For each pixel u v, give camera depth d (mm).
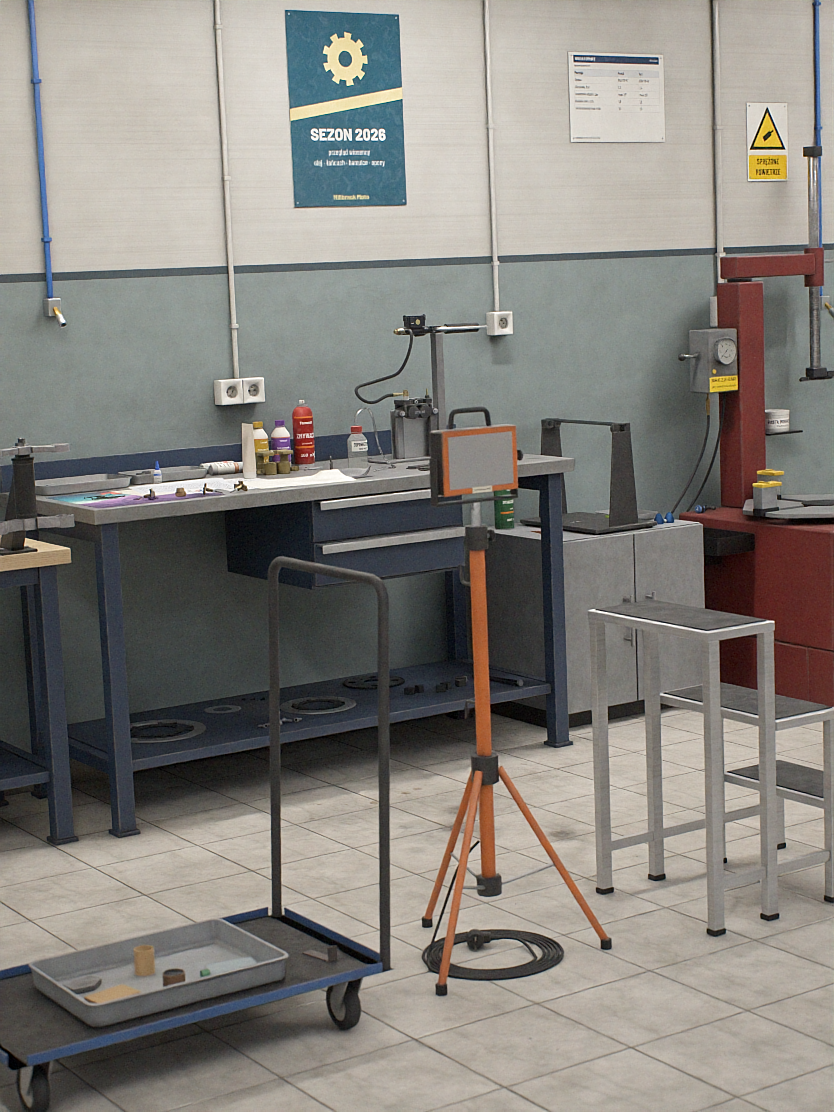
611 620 4643
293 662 6450
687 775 5865
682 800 5597
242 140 6172
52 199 5848
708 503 7370
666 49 7060
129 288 6010
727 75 7226
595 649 4712
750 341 7104
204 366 6173
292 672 6452
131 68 5946
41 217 5834
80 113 5871
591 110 6898
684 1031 3928
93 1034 3685
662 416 7209
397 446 6257
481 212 6690
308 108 6285
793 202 7462
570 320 6938
